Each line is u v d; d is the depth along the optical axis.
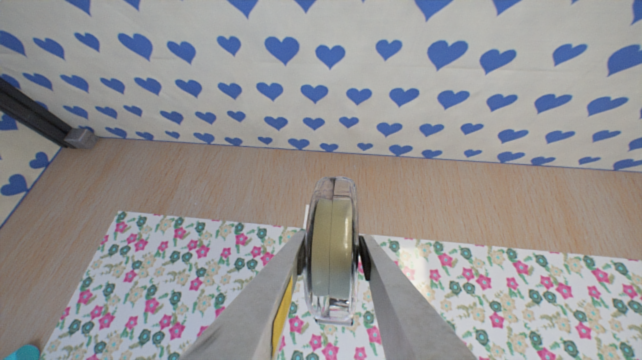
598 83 0.325
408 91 0.371
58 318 0.400
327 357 0.357
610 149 0.436
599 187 0.474
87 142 0.564
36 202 0.511
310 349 0.363
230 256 0.436
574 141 0.428
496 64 0.317
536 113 0.382
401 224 0.454
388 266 0.088
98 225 0.479
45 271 0.439
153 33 0.331
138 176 0.532
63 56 0.383
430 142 0.473
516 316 0.373
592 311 0.372
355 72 0.351
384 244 0.435
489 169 0.504
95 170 0.545
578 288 0.388
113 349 0.374
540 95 0.352
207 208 0.487
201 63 0.366
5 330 0.395
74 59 0.386
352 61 0.336
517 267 0.407
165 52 0.356
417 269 0.412
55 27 0.339
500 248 0.423
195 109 0.462
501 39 0.289
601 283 0.390
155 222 0.474
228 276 0.419
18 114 0.473
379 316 0.078
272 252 0.436
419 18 0.278
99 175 0.538
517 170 0.500
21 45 0.373
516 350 0.352
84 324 0.392
